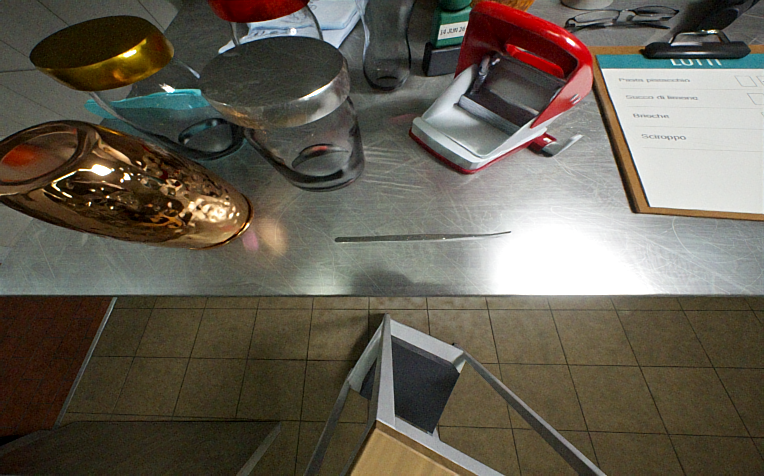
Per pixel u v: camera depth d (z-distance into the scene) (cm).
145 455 68.4
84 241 19.1
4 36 43.4
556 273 15.5
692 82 21.3
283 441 81.5
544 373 84.7
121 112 24.7
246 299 103.6
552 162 19.2
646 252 15.6
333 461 78.3
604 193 17.7
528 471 74.1
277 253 17.5
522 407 43.6
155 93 27.1
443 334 92.3
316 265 16.8
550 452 75.6
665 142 18.7
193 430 79.7
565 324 90.9
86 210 9.9
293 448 80.5
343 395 67.2
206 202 13.6
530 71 17.4
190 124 24.4
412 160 20.3
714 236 15.8
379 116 22.9
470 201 18.2
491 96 19.6
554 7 29.1
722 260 15.1
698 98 20.5
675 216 16.6
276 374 90.4
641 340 86.9
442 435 79.2
